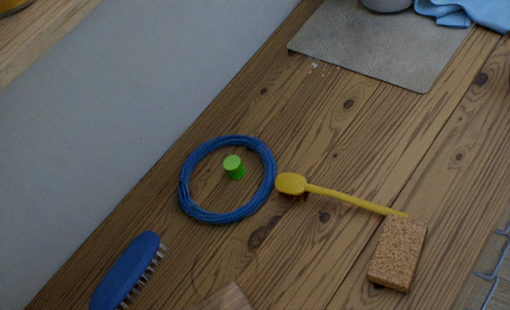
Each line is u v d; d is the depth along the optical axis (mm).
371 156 898
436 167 853
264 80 1078
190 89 1017
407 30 1052
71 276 906
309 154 933
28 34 512
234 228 880
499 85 920
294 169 922
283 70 1081
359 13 1119
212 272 841
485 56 967
